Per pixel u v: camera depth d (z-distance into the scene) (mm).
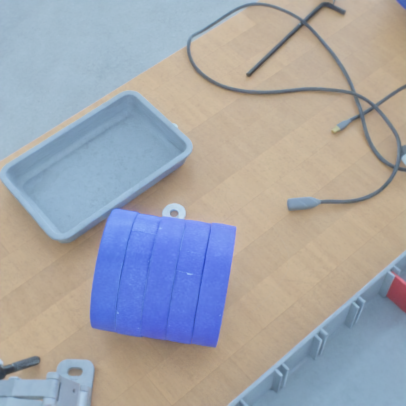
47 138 834
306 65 931
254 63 935
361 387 693
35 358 708
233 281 762
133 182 830
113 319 655
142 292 640
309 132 870
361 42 952
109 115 872
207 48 951
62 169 842
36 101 2098
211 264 637
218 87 913
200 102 900
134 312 647
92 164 845
